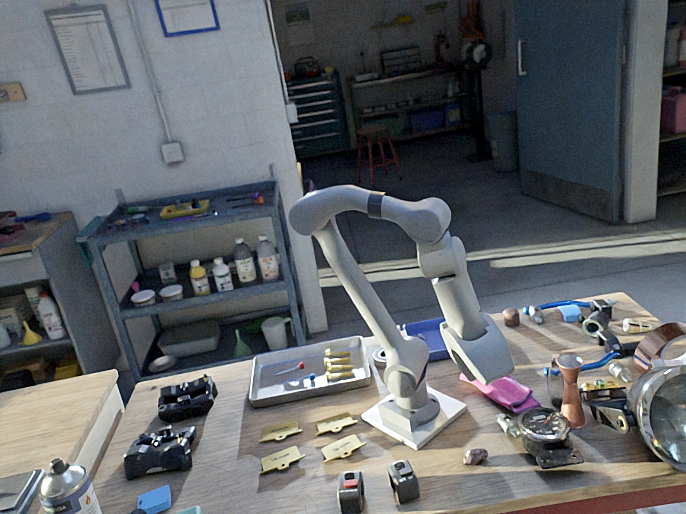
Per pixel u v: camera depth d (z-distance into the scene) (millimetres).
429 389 1296
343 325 3362
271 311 3216
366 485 1088
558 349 1388
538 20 4276
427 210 1026
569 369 1103
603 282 3380
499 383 1280
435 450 1142
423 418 1192
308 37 7136
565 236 4046
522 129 4745
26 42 2712
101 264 2563
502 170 5628
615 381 1257
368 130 5785
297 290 3172
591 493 1024
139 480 1204
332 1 7036
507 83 5976
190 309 3212
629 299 1550
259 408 1351
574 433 1134
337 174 6572
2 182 2900
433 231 1033
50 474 983
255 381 1433
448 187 5487
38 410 1385
